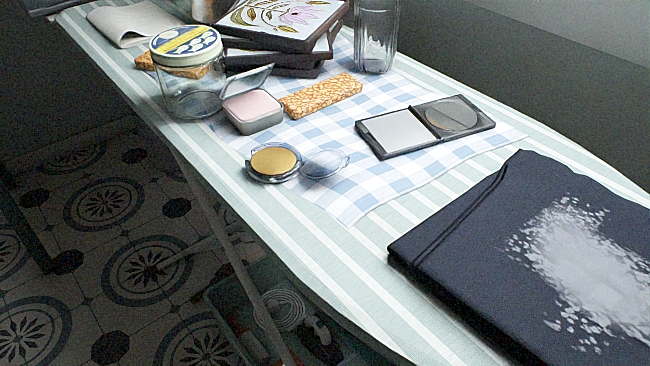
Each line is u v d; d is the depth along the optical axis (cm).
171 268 159.2
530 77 76.3
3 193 135.1
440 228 47.3
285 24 71.2
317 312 145.0
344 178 55.3
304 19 72.4
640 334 37.8
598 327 38.3
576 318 39.0
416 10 88.8
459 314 41.2
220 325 136.8
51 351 138.2
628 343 37.6
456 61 86.6
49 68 184.0
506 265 43.3
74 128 202.5
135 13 89.7
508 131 61.2
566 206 48.7
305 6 76.0
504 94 81.6
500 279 42.3
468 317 40.9
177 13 91.2
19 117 186.5
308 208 52.0
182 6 93.6
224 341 139.2
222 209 179.1
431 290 43.1
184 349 137.7
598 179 54.4
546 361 36.5
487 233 46.2
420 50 92.4
